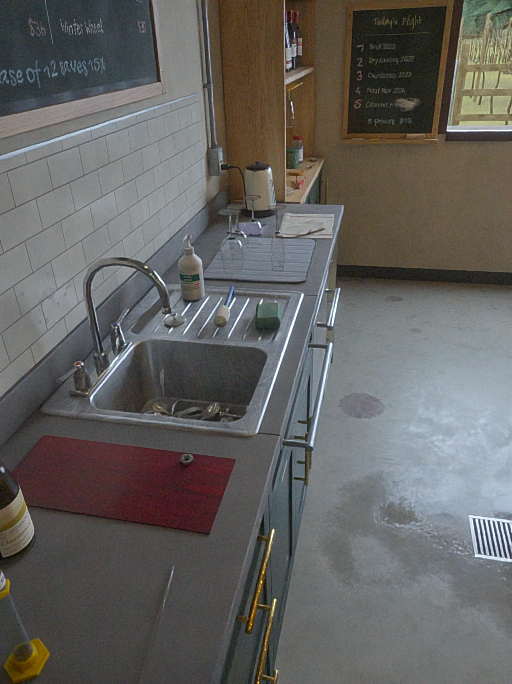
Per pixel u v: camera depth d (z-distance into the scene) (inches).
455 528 79.81
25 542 34.68
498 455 93.06
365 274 161.86
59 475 41.36
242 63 97.40
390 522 81.23
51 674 28.42
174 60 76.76
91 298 50.86
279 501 53.01
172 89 76.85
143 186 68.96
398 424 101.38
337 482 88.86
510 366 117.26
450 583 71.93
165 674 28.20
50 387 51.10
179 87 79.39
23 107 44.55
